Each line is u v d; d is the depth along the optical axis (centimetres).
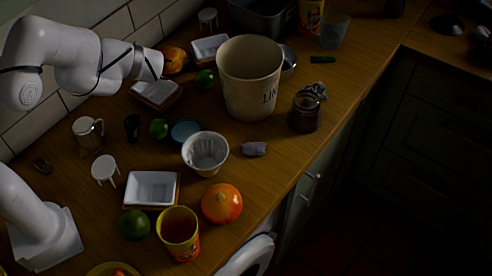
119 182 94.4
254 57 96.2
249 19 111.3
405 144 124.5
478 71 87.6
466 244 126.5
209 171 83.2
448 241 140.0
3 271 80.3
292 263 153.4
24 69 60.9
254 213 80.8
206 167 90.0
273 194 82.4
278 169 85.9
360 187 166.0
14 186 67.6
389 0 104.9
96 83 74.7
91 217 89.9
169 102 102.9
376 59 98.7
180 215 75.4
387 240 147.9
